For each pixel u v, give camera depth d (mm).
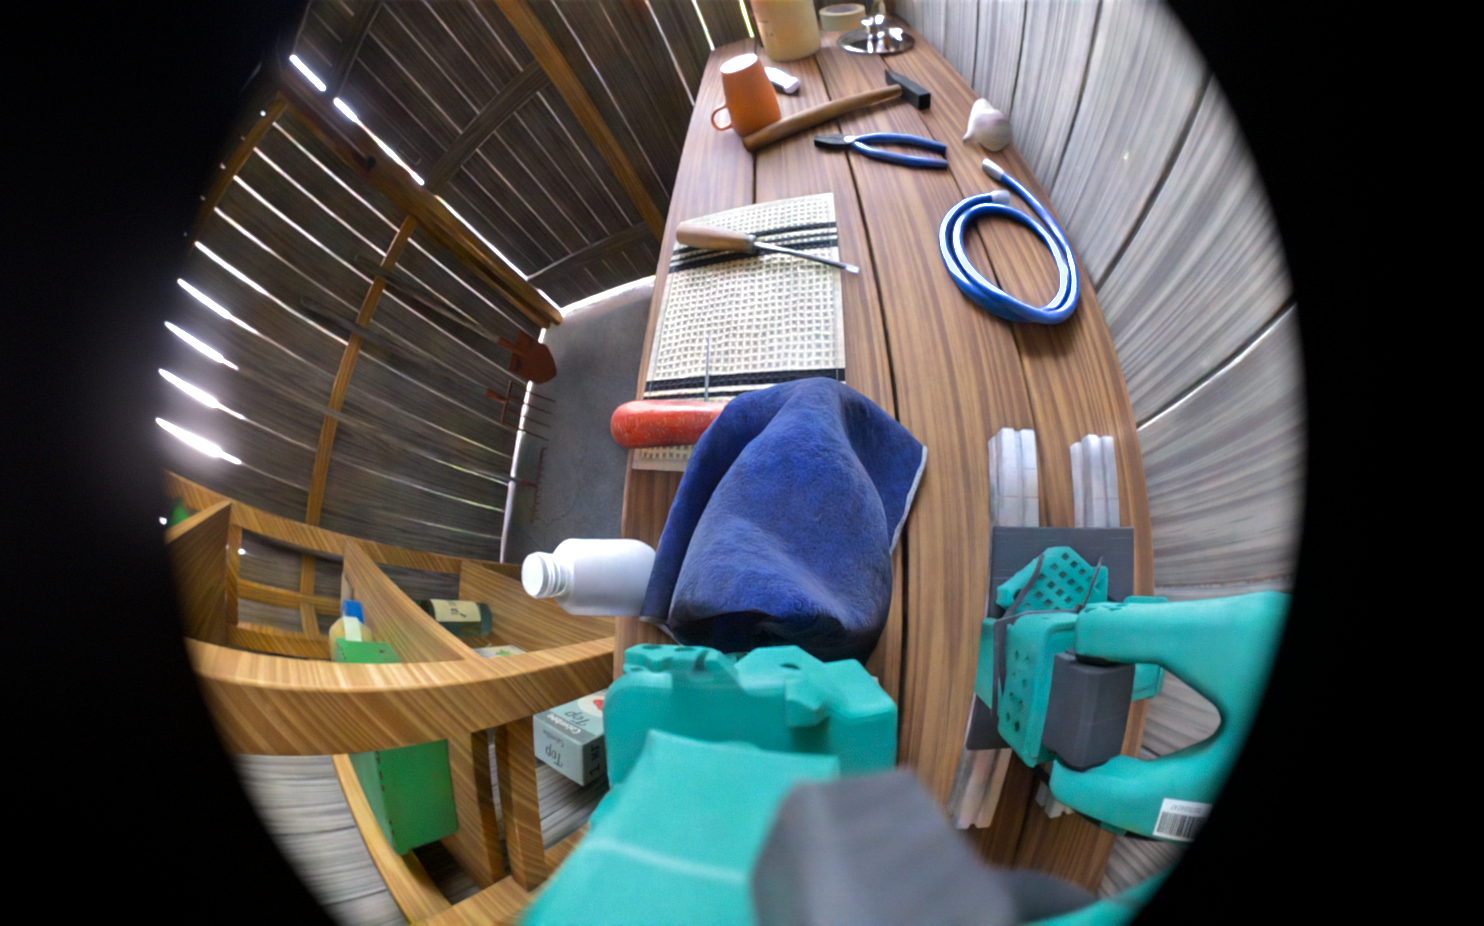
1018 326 234
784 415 207
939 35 345
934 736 179
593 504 1390
